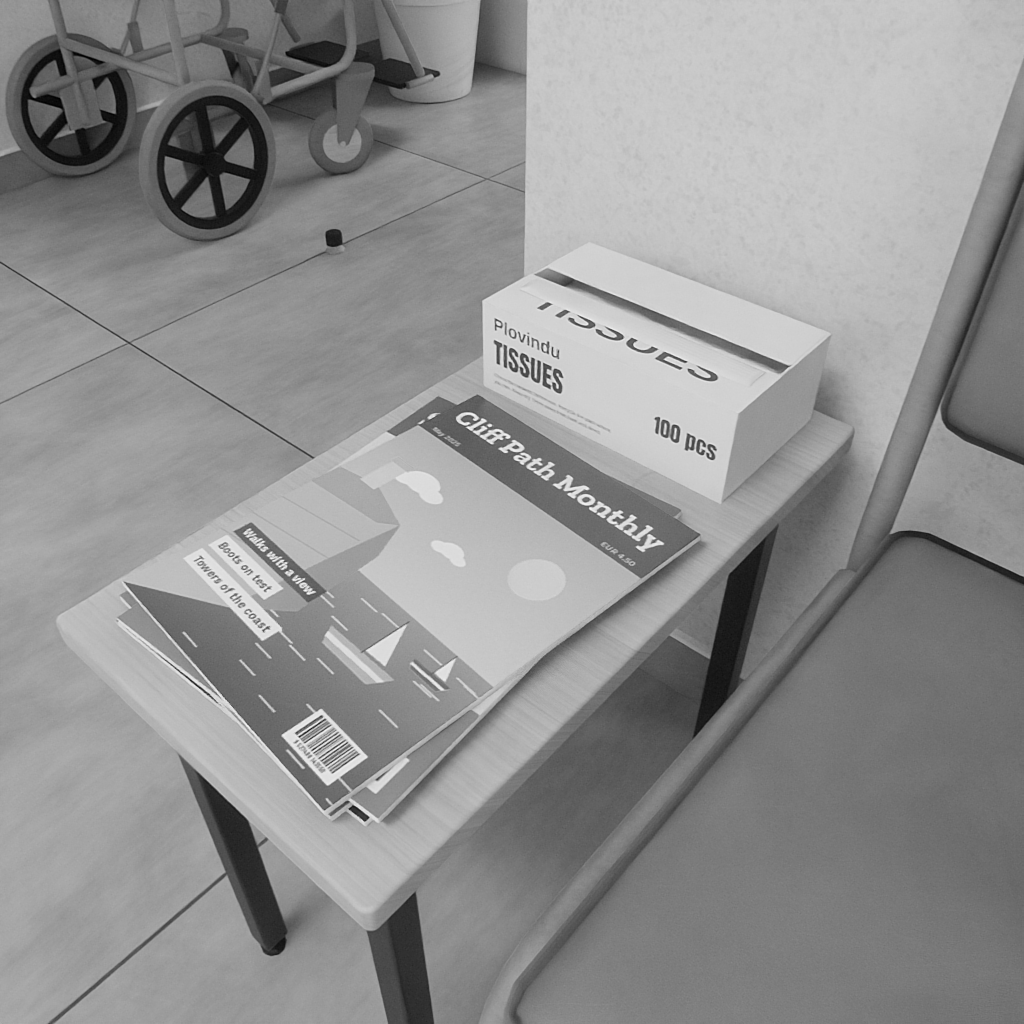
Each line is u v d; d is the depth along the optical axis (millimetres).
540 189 861
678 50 702
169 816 975
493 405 704
